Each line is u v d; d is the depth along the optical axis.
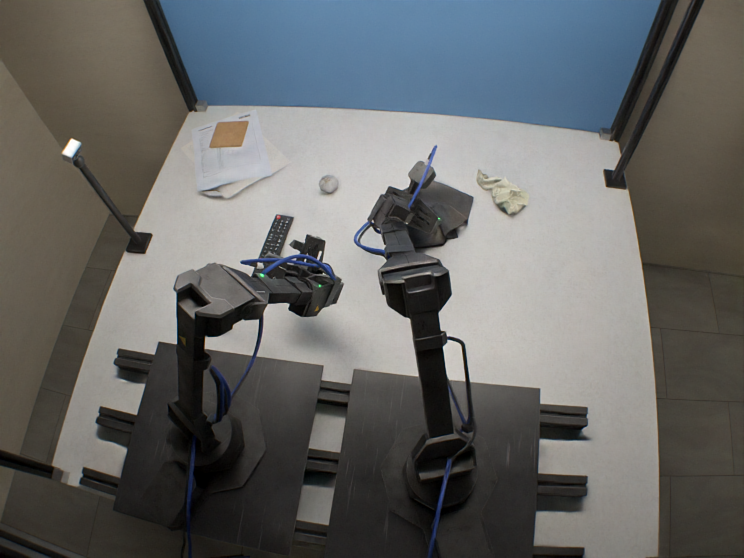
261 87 1.383
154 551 1.521
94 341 1.090
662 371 1.752
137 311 1.125
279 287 0.772
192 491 0.825
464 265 1.142
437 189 1.215
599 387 0.981
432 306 0.697
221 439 0.845
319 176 1.296
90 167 1.950
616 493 0.870
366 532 0.830
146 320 1.112
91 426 0.987
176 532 1.557
